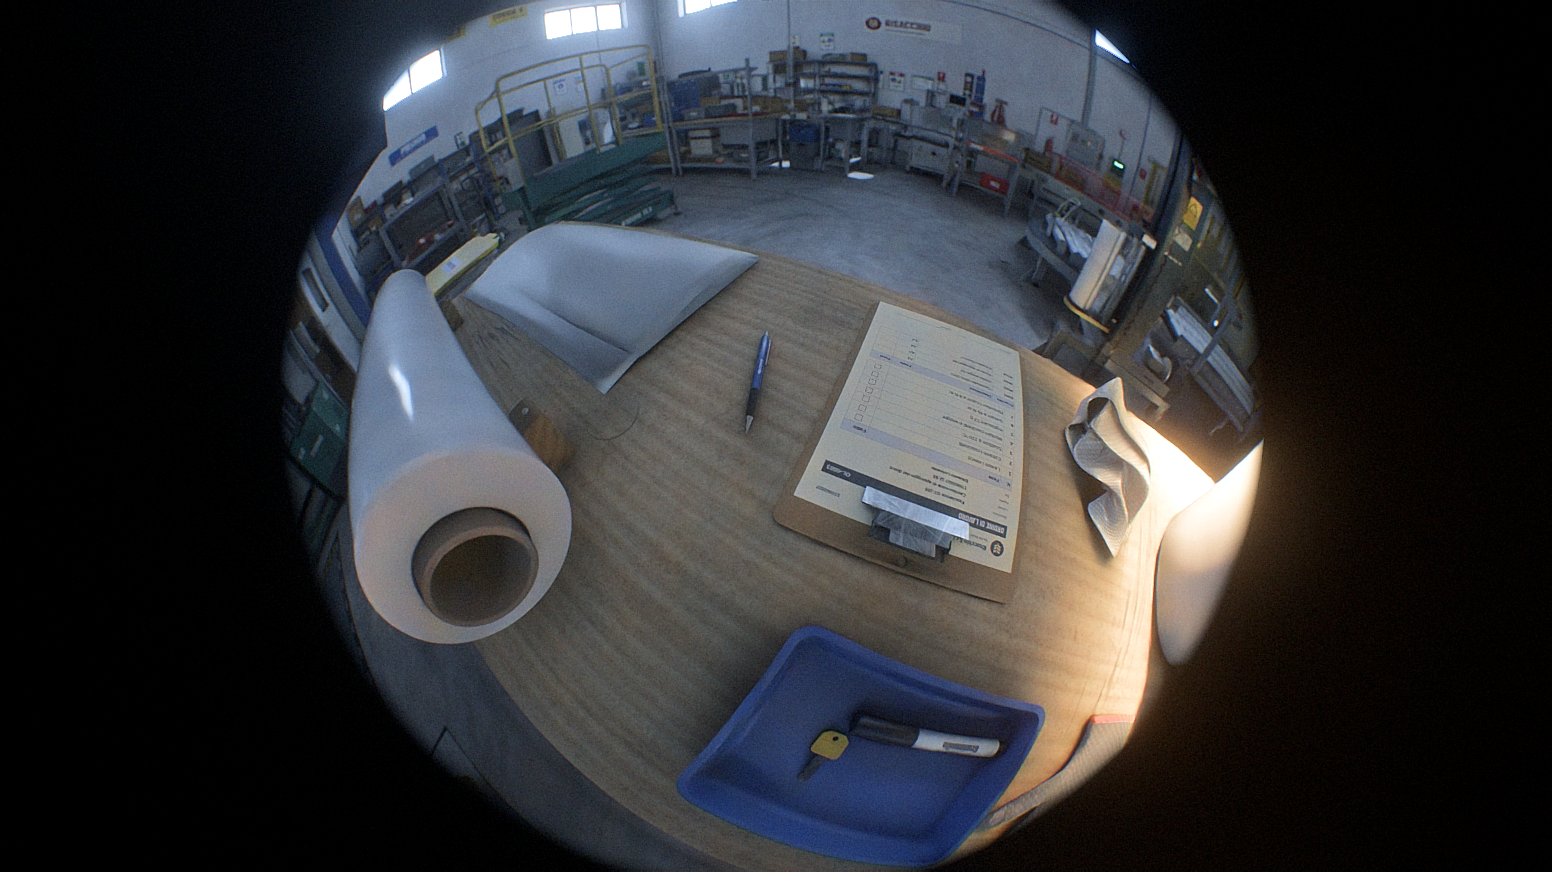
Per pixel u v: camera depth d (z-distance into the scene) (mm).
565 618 205
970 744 117
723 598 224
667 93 2955
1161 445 256
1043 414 310
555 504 183
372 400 103
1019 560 216
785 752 144
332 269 188
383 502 71
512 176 1415
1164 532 177
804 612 216
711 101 3256
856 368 355
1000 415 309
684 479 287
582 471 293
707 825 96
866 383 342
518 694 151
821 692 174
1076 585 190
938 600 211
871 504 256
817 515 261
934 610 206
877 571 232
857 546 243
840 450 296
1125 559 186
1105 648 138
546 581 191
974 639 185
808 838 78
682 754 142
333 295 1105
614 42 4236
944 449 290
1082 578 192
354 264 1657
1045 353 1471
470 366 219
